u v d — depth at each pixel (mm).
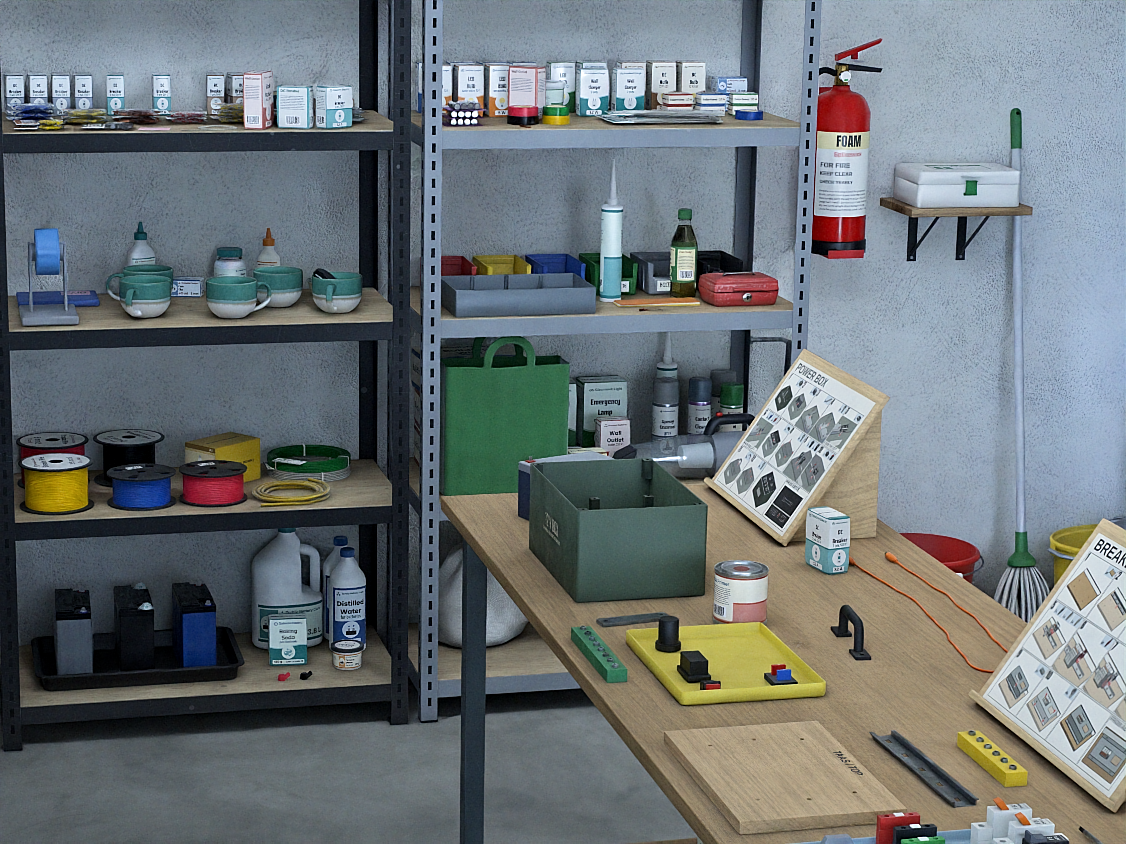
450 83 5551
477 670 4230
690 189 5939
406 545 5492
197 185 5647
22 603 5759
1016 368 6124
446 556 5991
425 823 5015
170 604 5847
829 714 3168
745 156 5949
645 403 6031
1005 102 6090
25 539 5281
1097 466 6373
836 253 5875
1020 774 2931
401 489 5460
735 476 4228
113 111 5304
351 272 5505
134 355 5697
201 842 4898
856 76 5980
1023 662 3170
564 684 5661
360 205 5744
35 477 5328
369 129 5292
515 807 5109
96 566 5783
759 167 5970
